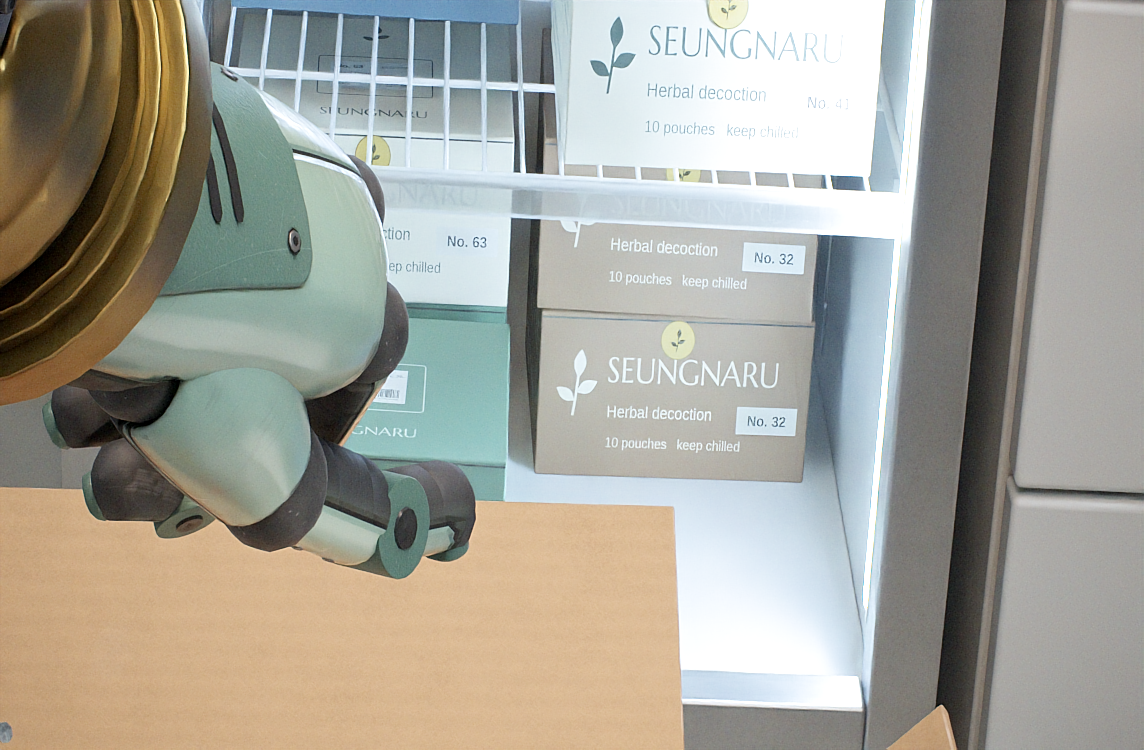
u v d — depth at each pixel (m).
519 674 1.036
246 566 1.045
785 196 2.336
